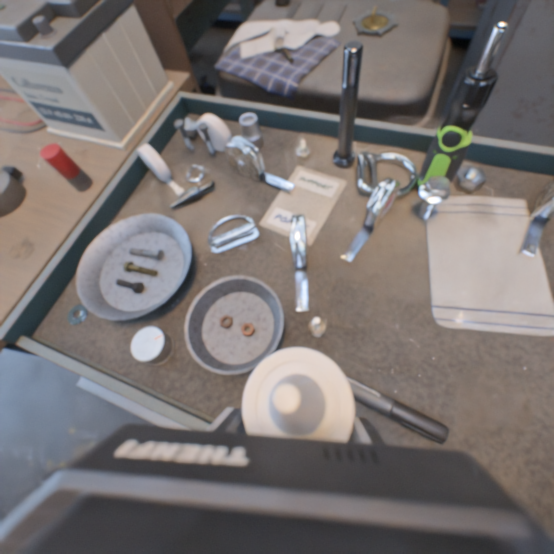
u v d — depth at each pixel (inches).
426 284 13.36
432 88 28.53
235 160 16.50
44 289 14.46
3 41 16.61
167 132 19.13
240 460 2.65
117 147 21.47
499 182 15.24
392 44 30.82
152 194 17.56
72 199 20.05
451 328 12.42
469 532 2.09
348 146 15.63
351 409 4.89
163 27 22.27
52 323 14.60
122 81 20.06
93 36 17.49
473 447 10.59
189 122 18.19
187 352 13.22
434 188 12.82
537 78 23.82
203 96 19.16
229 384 12.44
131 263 14.63
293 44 32.13
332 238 14.92
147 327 13.95
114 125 20.40
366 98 28.37
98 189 20.19
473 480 2.51
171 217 16.65
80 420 47.20
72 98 18.78
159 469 2.49
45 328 14.52
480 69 10.29
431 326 12.55
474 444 10.63
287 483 2.38
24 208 20.19
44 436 46.75
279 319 12.30
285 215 15.77
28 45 16.14
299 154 17.27
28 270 17.89
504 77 24.54
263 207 16.23
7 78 19.48
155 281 14.41
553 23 20.85
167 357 13.07
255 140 17.48
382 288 13.50
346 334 12.80
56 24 16.73
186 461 2.62
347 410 4.89
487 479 2.54
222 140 17.37
